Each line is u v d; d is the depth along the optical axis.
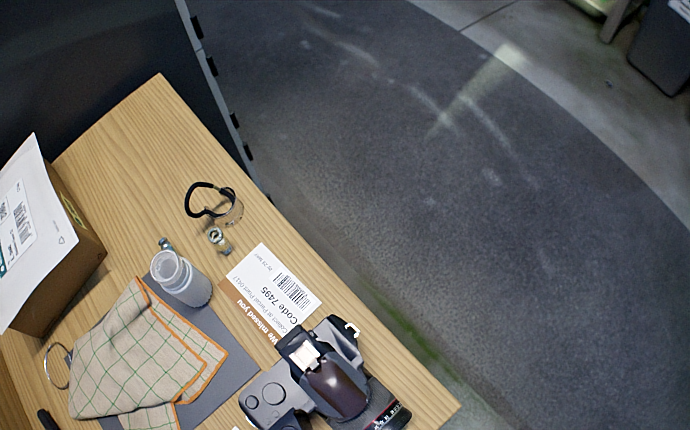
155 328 0.447
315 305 0.464
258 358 0.442
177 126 0.566
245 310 0.460
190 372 0.427
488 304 1.380
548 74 1.802
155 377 0.412
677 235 1.479
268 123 1.667
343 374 0.349
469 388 1.273
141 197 0.520
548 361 1.300
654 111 1.748
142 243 0.494
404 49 1.838
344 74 1.771
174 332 0.445
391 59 1.809
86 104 0.565
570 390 1.257
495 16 1.967
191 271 0.410
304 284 0.475
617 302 1.373
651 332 1.323
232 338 0.447
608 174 1.586
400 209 1.514
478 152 1.612
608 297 1.382
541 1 2.058
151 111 0.580
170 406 0.412
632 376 1.263
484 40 1.881
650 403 1.217
